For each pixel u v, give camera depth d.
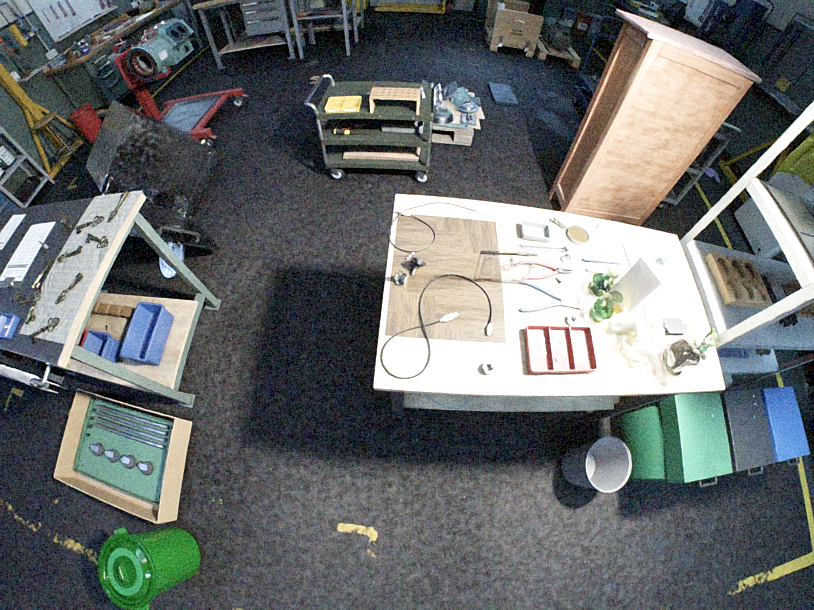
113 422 1.292
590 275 0.873
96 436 1.263
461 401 1.250
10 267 0.807
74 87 2.298
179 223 1.612
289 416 1.441
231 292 1.731
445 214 0.955
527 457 1.370
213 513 1.203
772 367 1.083
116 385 1.444
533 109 2.695
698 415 0.956
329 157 2.030
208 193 2.106
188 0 3.879
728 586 0.961
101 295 1.485
